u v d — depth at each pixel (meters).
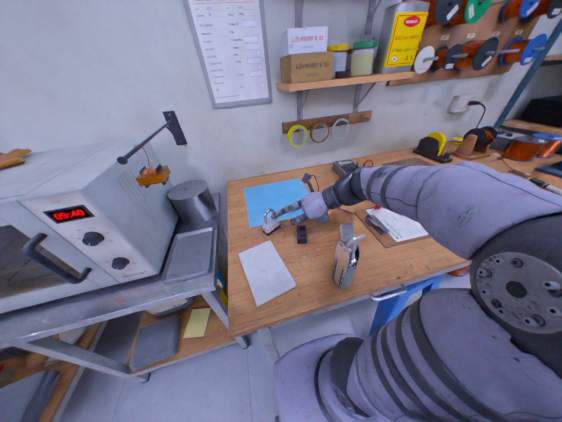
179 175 0.771
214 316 0.920
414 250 0.461
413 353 0.167
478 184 0.147
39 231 0.348
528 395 0.104
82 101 0.560
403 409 0.194
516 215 0.117
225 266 1.205
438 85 0.829
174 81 0.587
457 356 0.130
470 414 0.141
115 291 0.483
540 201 0.116
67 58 0.502
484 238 0.125
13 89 0.510
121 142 0.563
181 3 0.495
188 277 0.491
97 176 0.365
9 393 0.659
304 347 0.524
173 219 0.652
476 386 0.124
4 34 0.453
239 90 0.642
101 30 0.488
